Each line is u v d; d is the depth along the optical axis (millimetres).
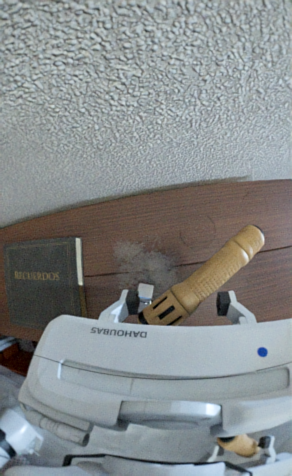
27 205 413
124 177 370
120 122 202
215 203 406
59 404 72
